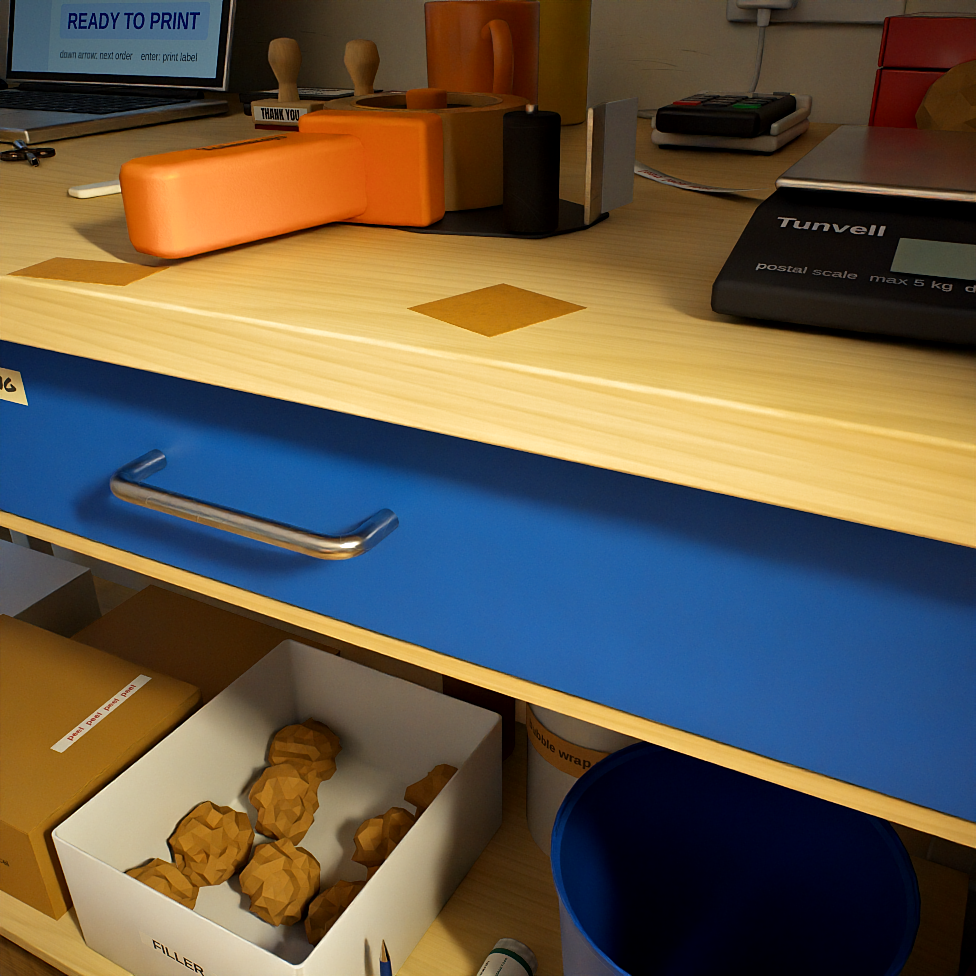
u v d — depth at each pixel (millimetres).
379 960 769
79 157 684
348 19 1009
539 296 367
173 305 363
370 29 1002
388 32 994
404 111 478
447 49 662
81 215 508
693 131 653
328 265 411
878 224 347
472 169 487
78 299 384
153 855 972
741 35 841
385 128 444
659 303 359
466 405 318
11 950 1135
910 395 278
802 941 766
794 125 704
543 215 440
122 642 1287
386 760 1101
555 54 775
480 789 967
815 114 841
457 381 315
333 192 446
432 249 434
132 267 411
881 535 303
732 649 348
